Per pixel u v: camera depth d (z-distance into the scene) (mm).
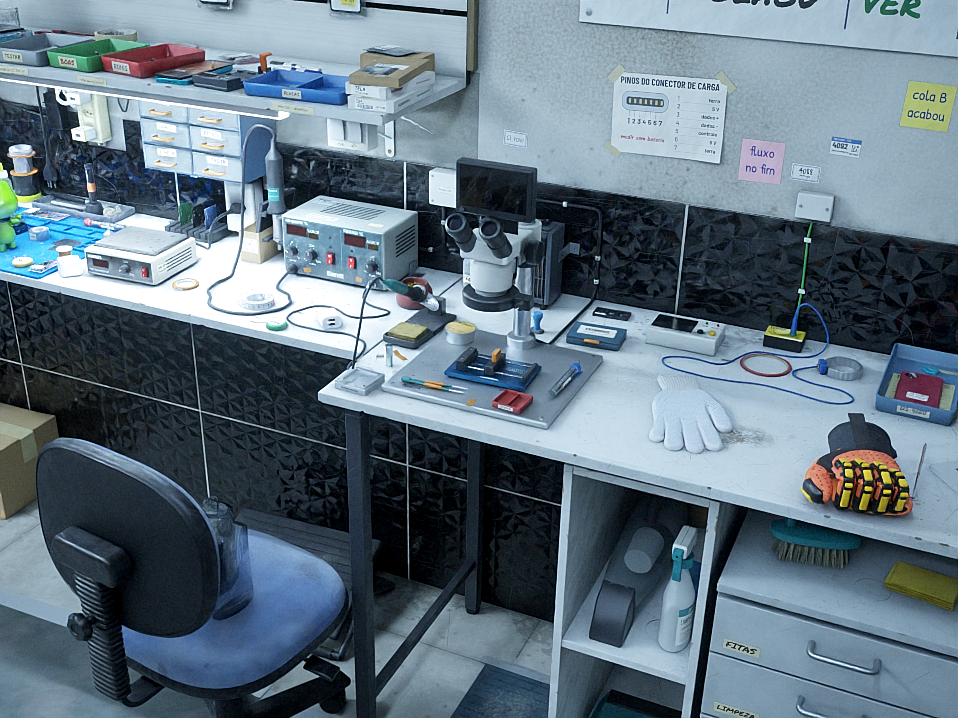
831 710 1723
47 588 2718
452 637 2587
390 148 2309
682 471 1661
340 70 2199
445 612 2667
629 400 1859
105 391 2964
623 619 1892
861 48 1860
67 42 2320
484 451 2485
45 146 2634
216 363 2754
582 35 2049
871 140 1912
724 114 1996
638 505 2134
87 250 2275
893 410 1828
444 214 2307
